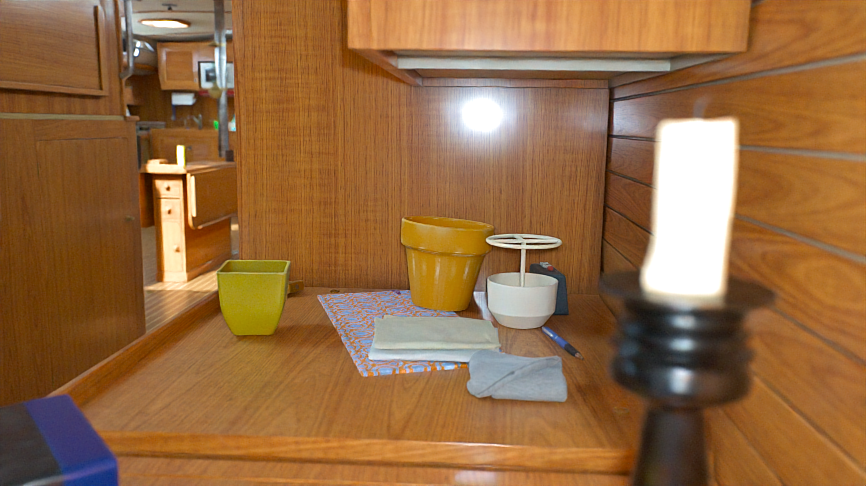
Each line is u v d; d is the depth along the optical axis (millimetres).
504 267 1235
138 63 7716
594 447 646
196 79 8038
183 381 793
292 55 1198
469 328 970
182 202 4665
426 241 1054
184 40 8245
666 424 311
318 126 1214
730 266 619
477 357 785
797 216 494
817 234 465
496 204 1219
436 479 625
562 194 1211
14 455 485
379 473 634
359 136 1213
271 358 874
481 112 1196
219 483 613
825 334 452
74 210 2576
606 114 1186
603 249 1223
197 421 689
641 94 982
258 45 1198
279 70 1203
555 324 1043
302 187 1232
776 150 546
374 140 1213
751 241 574
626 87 1069
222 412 710
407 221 1078
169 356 876
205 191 4835
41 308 2395
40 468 467
